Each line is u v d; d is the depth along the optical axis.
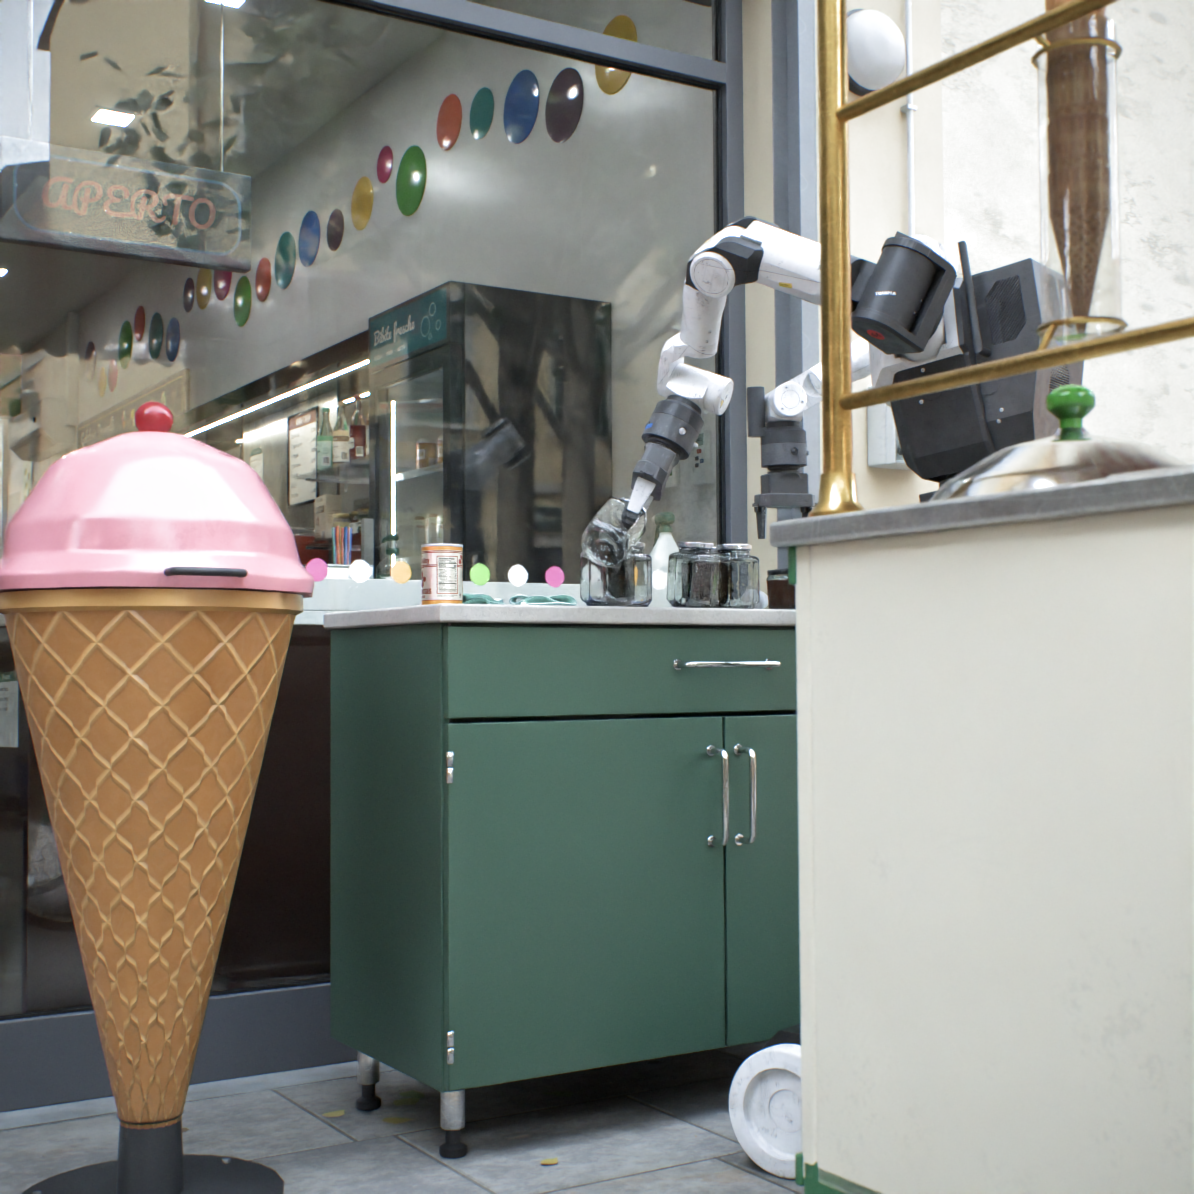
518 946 2.602
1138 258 4.442
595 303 5.046
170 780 2.291
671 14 4.827
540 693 2.642
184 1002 2.367
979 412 2.512
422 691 2.624
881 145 3.951
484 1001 2.565
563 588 3.675
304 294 7.346
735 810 2.843
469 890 2.559
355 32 6.146
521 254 5.599
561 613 2.657
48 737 2.307
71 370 10.830
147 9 5.920
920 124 4.023
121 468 2.292
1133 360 4.415
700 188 4.684
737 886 2.839
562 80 5.364
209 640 2.284
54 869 3.054
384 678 2.753
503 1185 2.458
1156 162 4.498
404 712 2.682
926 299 2.477
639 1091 3.005
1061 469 1.196
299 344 7.389
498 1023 2.577
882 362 2.583
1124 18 4.450
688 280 2.570
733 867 2.836
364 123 6.790
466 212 5.965
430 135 6.239
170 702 2.271
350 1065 3.210
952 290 2.524
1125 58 4.446
